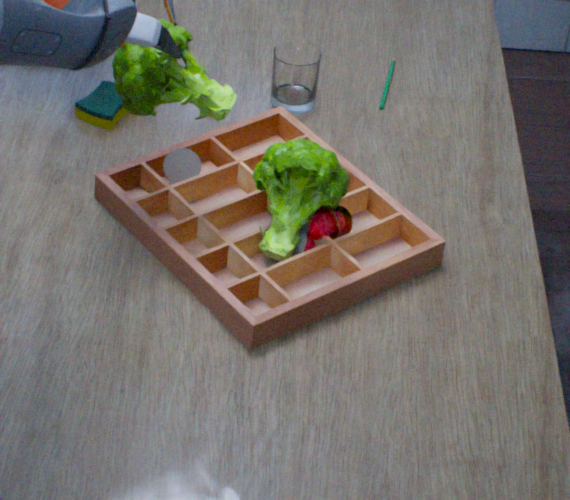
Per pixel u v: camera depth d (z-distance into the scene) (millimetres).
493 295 2443
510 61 4304
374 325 2370
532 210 3820
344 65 2885
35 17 1840
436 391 2277
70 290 2373
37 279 2385
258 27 2956
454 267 2486
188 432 2177
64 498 2071
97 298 2365
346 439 2192
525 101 4168
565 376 3398
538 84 4234
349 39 2951
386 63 2901
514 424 2240
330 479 2135
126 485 2097
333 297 2361
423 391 2274
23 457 2118
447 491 2135
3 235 2454
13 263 2407
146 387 2235
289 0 3037
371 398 2255
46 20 1851
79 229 2480
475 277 2472
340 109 2780
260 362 2292
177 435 2172
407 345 2344
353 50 2924
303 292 2408
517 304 2432
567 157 3994
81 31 1891
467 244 2531
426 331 2370
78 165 2601
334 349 2325
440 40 2975
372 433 2205
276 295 2351
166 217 2514
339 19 3001
